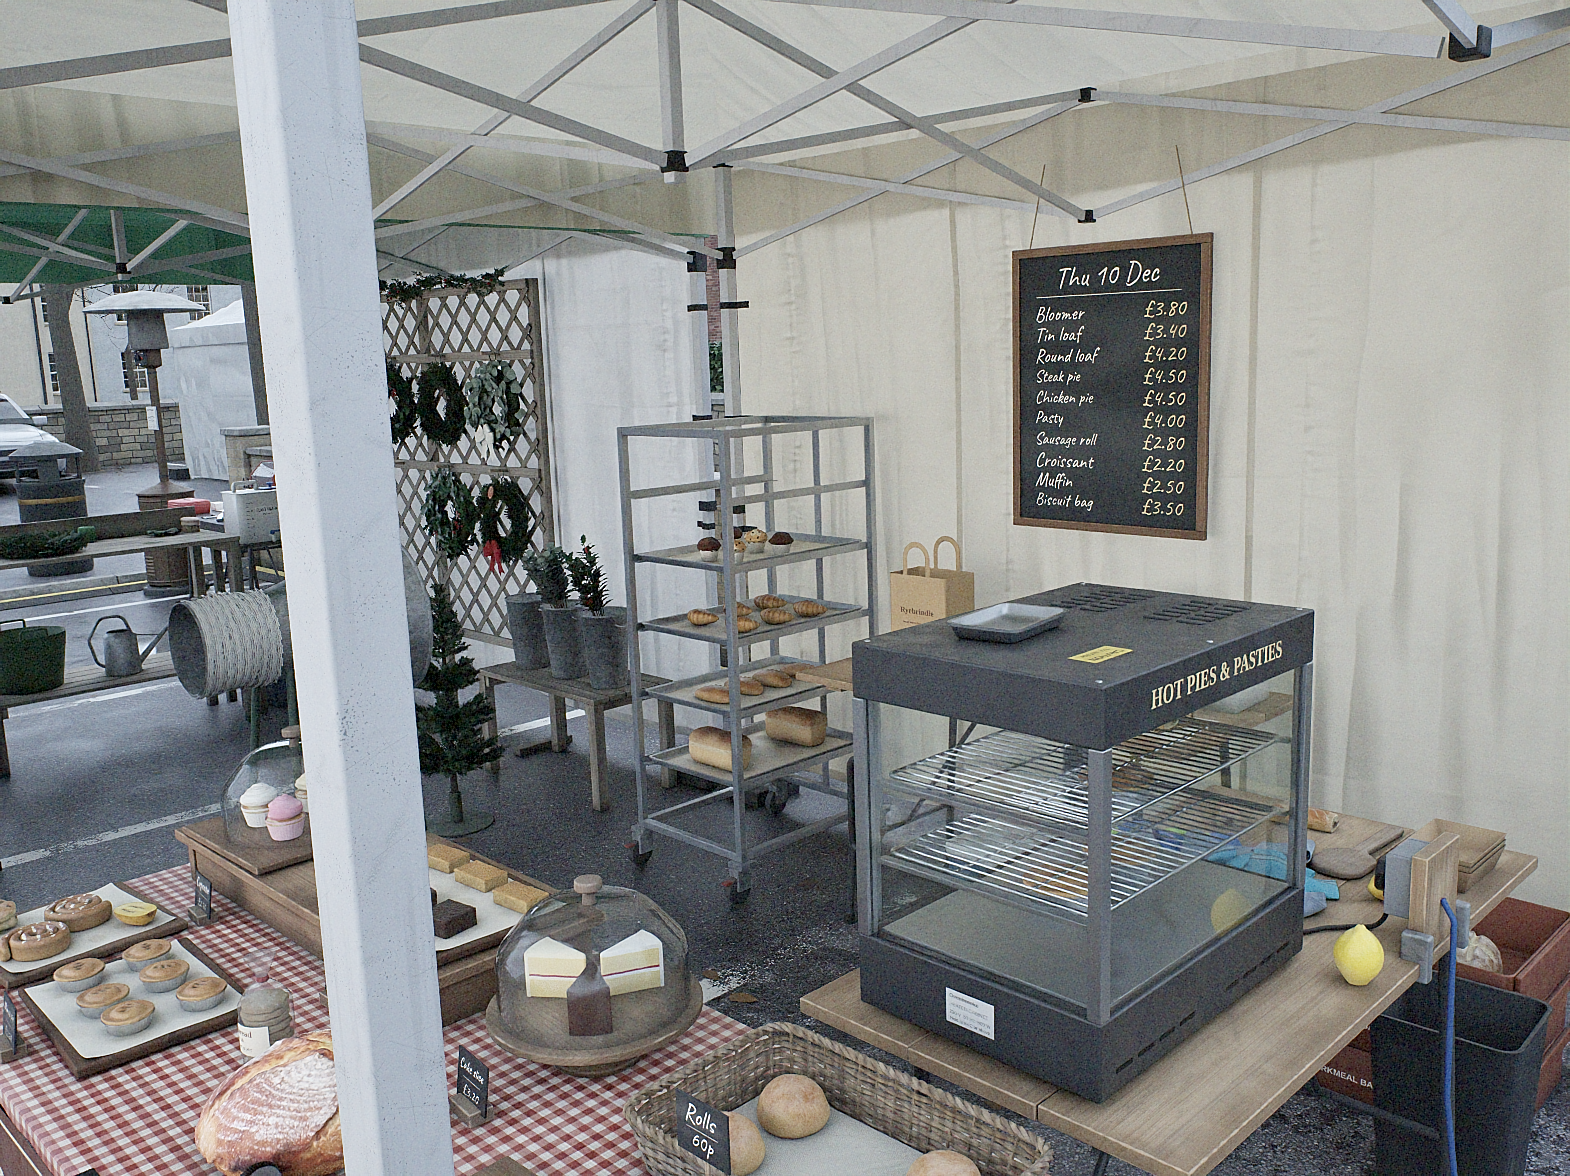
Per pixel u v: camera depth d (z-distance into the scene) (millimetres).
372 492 621
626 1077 1670
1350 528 3250
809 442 4551
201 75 3248
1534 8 2826
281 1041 1566
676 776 5074
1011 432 3949
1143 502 3594
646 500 5212
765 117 2414
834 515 4513
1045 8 1956
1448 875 1957
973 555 4122
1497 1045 2552
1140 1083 1617
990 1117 1429
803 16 3544
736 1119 1470
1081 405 3688
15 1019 1750
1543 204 2863
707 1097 1559
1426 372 3080
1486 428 3008
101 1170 1513
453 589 6131
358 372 610
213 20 3041
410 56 3406
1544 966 2707
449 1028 1808
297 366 594
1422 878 1896
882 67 2212
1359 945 1813
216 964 1989
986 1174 1431
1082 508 3735
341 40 589
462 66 3519
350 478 613
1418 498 3132
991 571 4082
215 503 8532
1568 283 2855
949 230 3985
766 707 4011
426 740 4772
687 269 4774
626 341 5166
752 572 4831
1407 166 3039
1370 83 3069
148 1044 1759
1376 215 3106
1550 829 3044
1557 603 2961
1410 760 3232
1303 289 3248
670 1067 1690
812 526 4598
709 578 4954
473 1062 1590
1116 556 3753
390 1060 658
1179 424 3485
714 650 5000
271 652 3591
